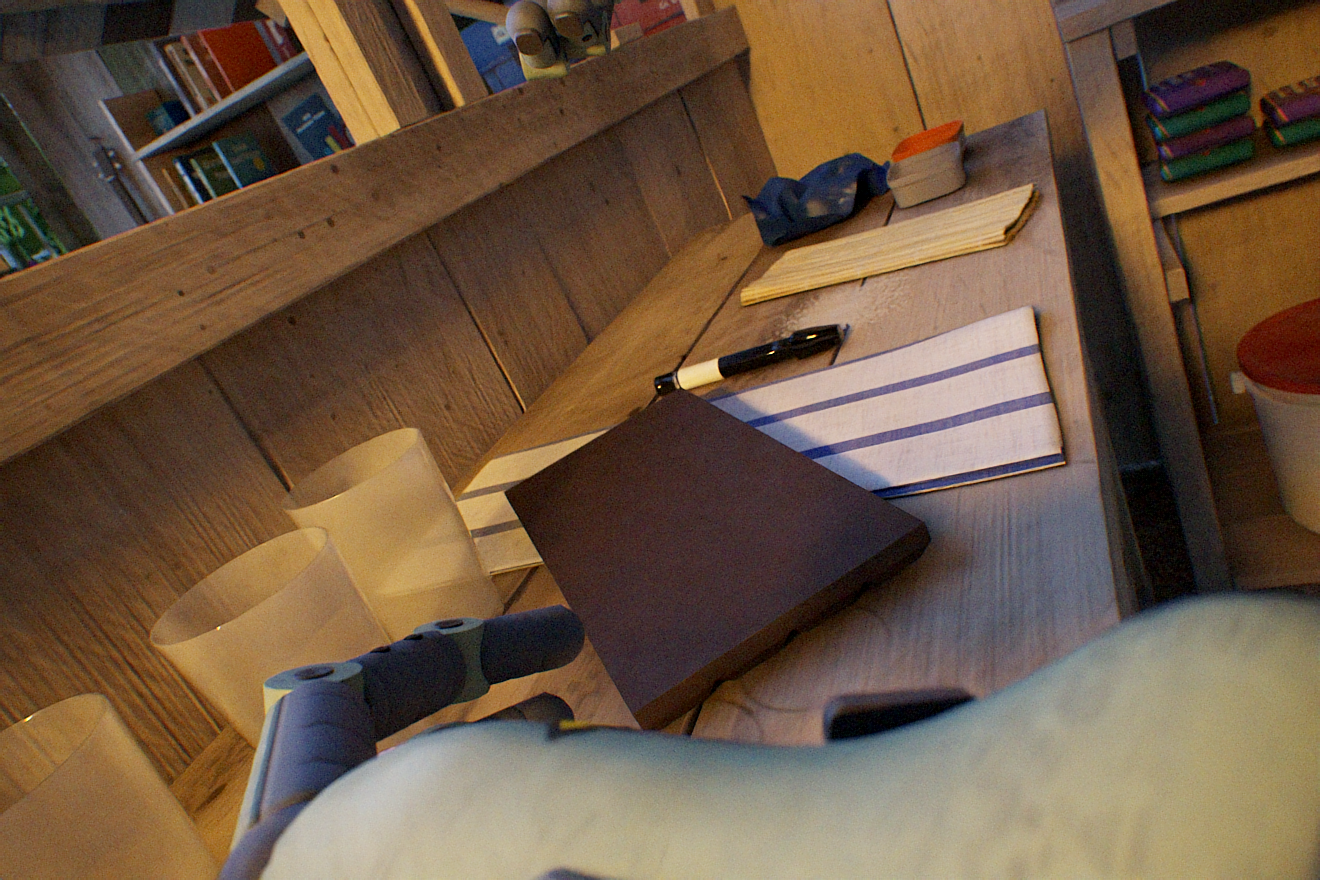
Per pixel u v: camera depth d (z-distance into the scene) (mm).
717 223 1379
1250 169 1276
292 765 112
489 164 817
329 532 614
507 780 76
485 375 799
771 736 326
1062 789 52
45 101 3242
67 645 456
